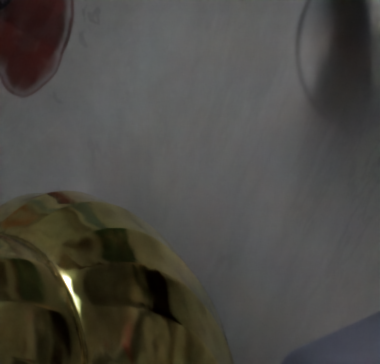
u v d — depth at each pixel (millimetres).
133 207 361
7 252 228
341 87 327
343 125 322
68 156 389
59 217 253
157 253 255
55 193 271
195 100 361
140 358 226
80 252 241
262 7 357
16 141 409
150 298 238
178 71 370
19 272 222
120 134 377
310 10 345
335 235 311
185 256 341
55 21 419
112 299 232
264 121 341
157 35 383
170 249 265
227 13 366
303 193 322
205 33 369
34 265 228
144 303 235
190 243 342
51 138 398
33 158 400
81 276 235
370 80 322
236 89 352
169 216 351
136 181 365
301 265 314
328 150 322
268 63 348
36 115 407
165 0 386
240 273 326
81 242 244
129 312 232
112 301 232
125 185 367
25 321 212
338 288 304
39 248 241
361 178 312
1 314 211
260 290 320
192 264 338
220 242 335
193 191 348
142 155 367
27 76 418
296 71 340
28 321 213
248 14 360
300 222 320
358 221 308
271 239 324
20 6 436
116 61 391
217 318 280
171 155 359
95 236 247
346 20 335
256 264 324
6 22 438
